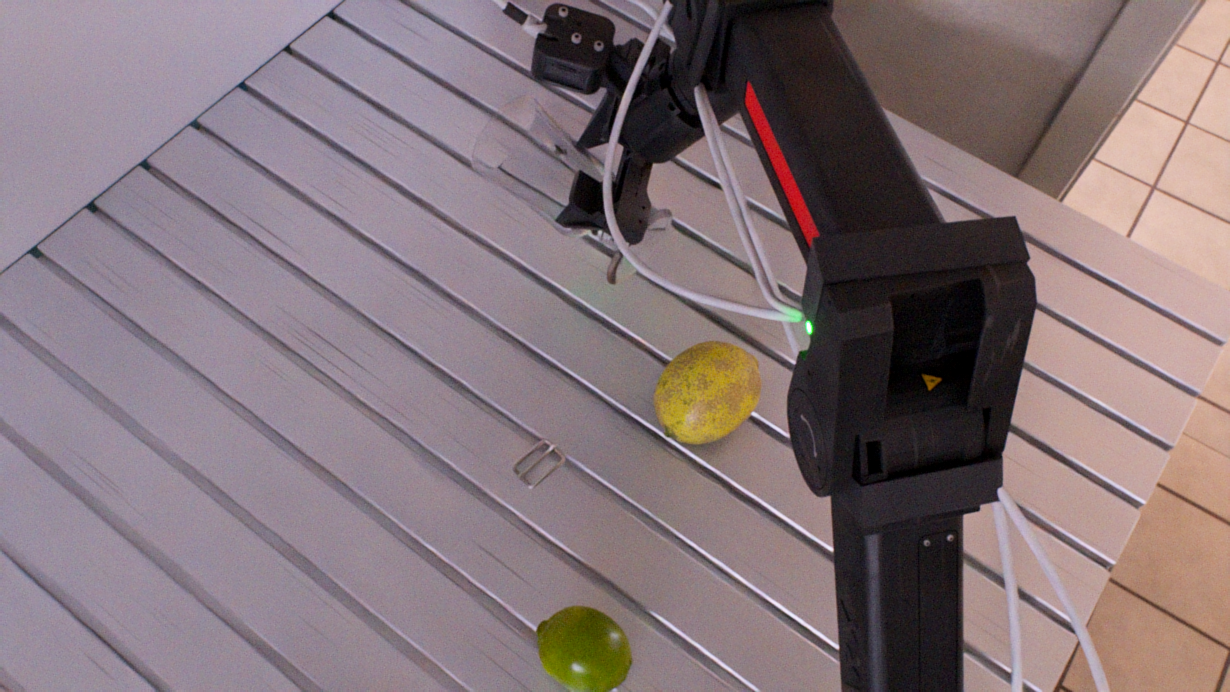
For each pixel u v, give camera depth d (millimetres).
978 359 413
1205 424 1717
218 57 928
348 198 907
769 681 715
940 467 445
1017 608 465
